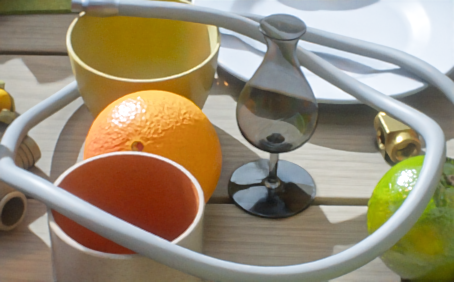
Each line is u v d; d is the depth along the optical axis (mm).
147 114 660
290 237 701
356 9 875
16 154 720
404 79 793
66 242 581
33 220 705
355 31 853
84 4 739
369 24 860
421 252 631
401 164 657
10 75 814
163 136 654
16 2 876
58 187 593
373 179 742
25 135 724
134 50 787
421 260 633
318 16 866
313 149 763
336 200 730
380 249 597
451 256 631
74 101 793
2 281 666
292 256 689
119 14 741
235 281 572
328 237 702
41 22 863
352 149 764
